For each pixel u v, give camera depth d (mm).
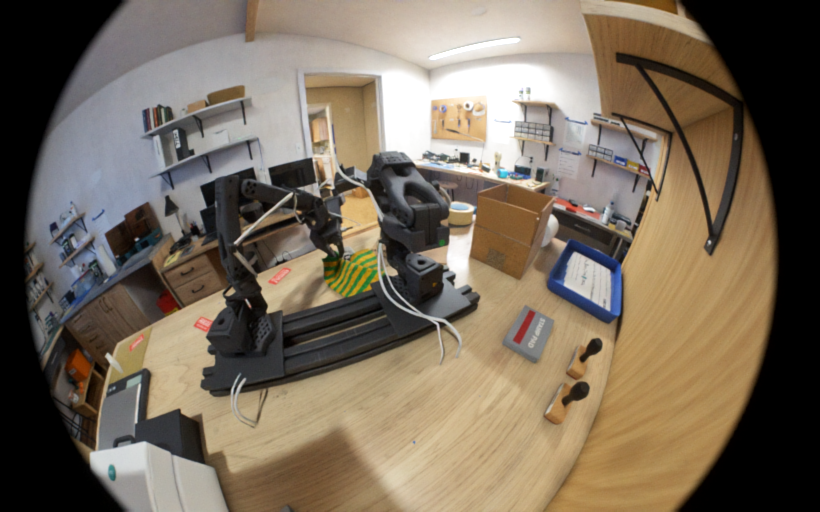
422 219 220
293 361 245
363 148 4155
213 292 1187
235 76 1002
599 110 962
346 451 174
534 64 1188
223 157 1313
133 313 717
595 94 911
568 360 247
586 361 217
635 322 197
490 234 453
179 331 294
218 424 163
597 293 355
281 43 1067
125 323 644
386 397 242
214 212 1208
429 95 2368
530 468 129
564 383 201
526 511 80
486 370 266
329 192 4390
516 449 156
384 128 2237
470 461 157
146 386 144
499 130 1895
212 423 160
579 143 1275
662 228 187
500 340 308
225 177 184
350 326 349
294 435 183
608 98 184
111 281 508
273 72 1206
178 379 199
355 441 187
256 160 1543
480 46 1311
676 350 68
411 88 2165
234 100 978
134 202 790
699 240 70
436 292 349
